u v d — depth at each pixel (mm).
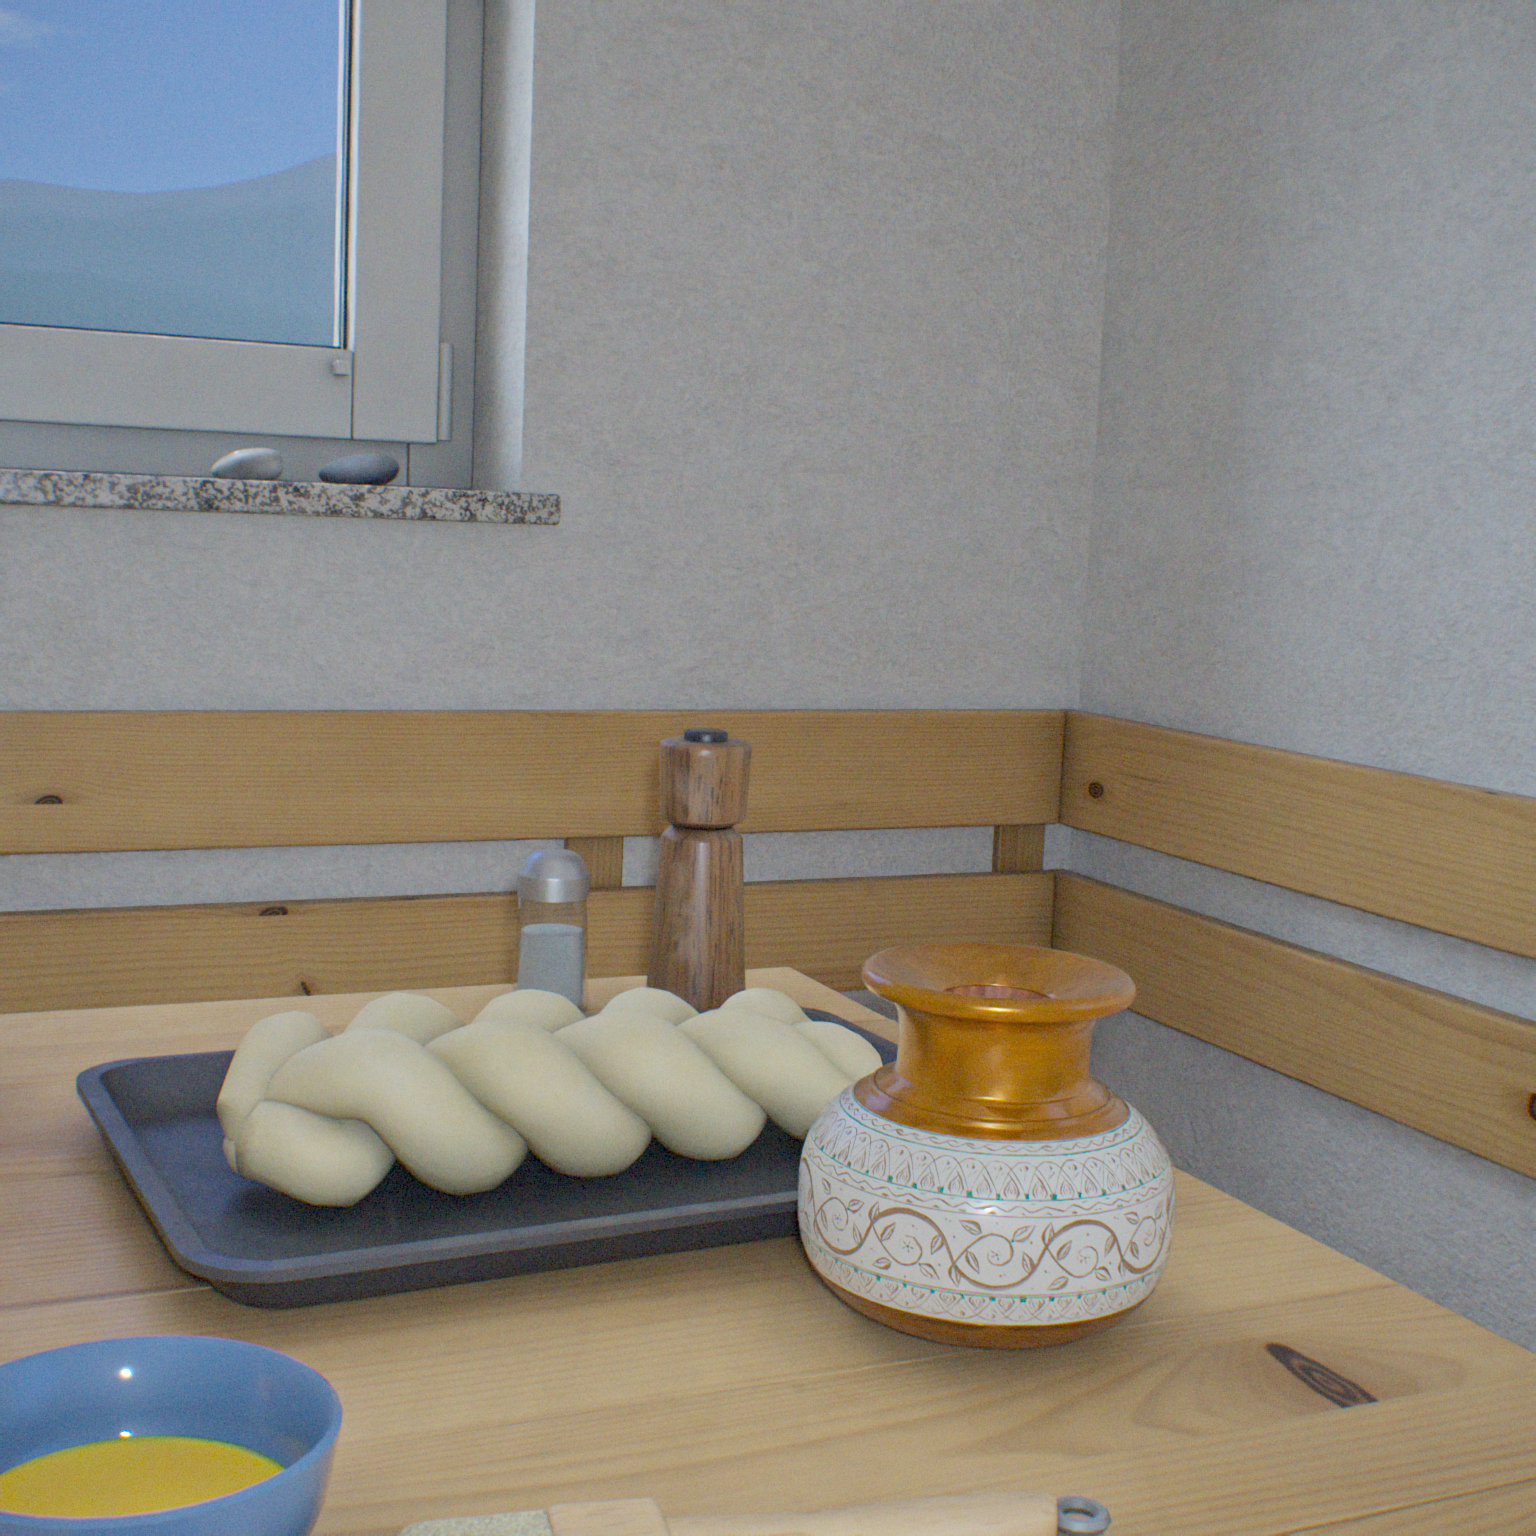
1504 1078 1346
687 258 1653
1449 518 1435
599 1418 588
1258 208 1625
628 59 1610
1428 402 1453
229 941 1534
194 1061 864
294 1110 736
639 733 1652
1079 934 1811
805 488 1725
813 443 1723
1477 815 1366
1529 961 1372
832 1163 647
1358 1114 1530
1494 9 1389
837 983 1761
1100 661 1838
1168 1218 649
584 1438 575
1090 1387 624
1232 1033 1612
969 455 1788
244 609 1541
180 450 1636
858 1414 598
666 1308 671
